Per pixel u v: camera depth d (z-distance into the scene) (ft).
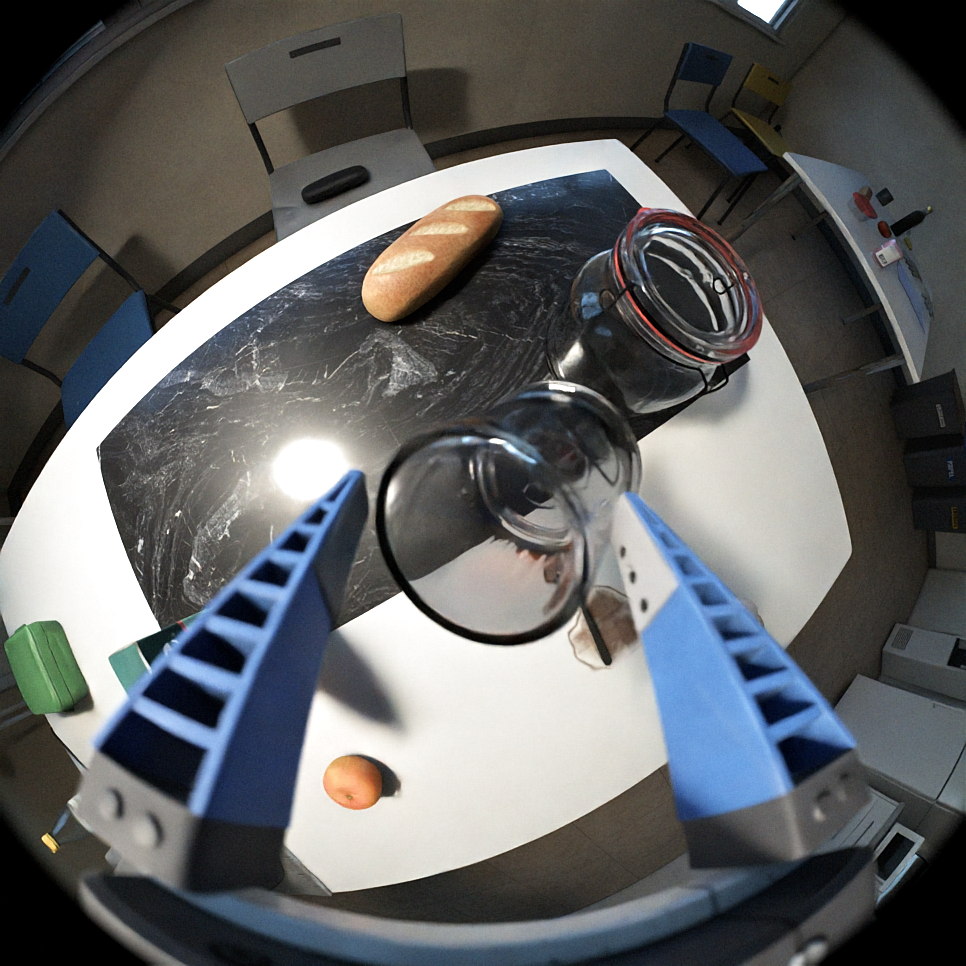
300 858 0.805
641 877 3.211
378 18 0.915
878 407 4.426
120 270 1.457
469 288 1.043
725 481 1.099
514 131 3.629
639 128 4.168
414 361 1.008
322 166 1.930
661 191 1.188
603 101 3.336
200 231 2.597
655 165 4.088
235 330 0.953
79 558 0.806
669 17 1.461
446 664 0.960
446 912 2.836
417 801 0.905
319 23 1.055
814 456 1.175
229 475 0.925
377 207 1.036
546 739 0.971
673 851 3.310
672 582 0.217
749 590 1.086
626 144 4.070
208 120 1.438
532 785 0.951
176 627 0.467
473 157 3.709
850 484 4.092
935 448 3.493
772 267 4.203
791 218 4.538
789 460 1.149
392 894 2.804
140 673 0.342
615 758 0.988
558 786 0.960
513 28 1.764
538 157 1.128
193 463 0.911
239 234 3.054
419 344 1.013
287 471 0.948
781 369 1.180
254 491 0.932
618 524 0.318
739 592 1.080
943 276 2.069
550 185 1.115
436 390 1.009
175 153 1.508
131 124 0.861
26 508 0.750
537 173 1.118
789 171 4.345
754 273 4.109
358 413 0.981
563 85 2.879
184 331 0.931
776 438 1.146
